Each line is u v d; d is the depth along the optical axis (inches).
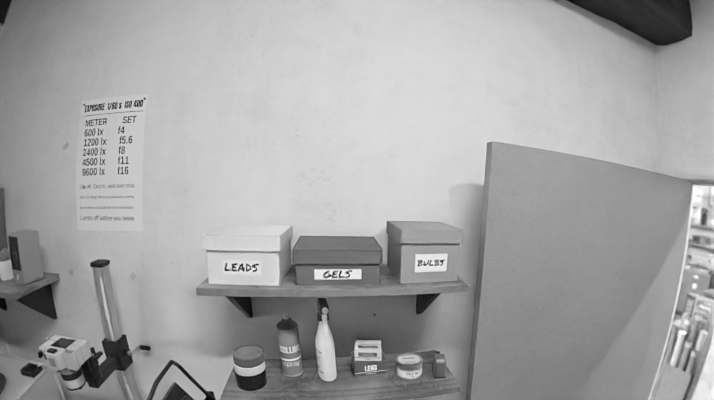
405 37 35.89
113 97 22.49
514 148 35.39
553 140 46.19
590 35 46.37
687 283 195.00
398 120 37.42
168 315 29.29
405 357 37.20
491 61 40.65
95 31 18.91
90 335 23.99
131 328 27.01
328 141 34.72
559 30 43.97
